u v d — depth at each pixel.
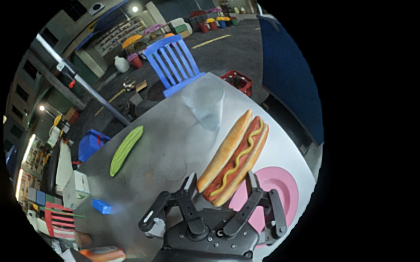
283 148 0.152
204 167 0.237
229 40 1.787
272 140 0.177
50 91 3.603
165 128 0.344
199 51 1.967
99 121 2.339
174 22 2.485
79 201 0.344
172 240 0.063
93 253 0.117
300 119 0.389
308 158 0.358
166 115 0.369
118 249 0.181
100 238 0.233
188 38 2.817
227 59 1.450
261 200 0.072
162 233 0.076
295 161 0.119
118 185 0.319
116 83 3.164
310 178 0.071
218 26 2.716
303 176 0.089
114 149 0.410
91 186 0.377
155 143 0.334
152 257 0.157
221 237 0.052
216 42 1.942
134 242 0.198
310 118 0.273
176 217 0.204
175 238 0.064
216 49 1.755
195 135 0.287
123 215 0.257
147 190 0.270
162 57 2.578
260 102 0.886
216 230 0.061
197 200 0.206
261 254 0.058
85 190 0.350
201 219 0.071
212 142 0.256
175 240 0.062
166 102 0.401
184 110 0.345
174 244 0.058
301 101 0.324
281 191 0.114
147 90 1.952
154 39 4.489
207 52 1.817
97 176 0.387
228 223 0.057
